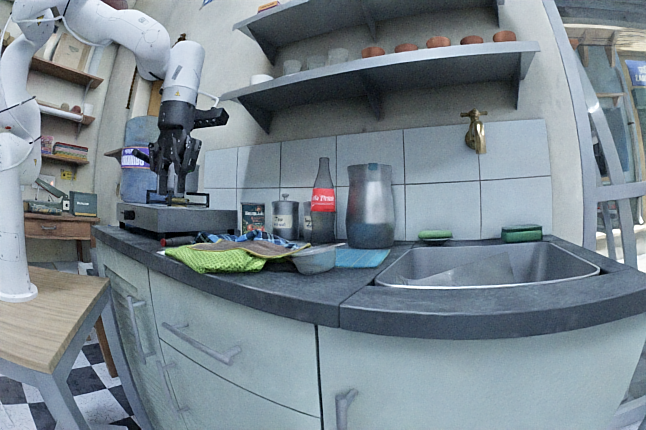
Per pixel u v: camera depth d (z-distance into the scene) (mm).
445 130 726
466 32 739
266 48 948
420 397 226
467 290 280
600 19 1237
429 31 783
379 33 846
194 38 1267
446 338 218
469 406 203
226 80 1090
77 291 348
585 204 556
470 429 193
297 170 882
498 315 204
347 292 304
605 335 160
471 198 678
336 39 904
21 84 250
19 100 248
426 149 740
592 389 146
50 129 1304
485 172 672
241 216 696
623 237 602
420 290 300
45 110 1091
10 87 219
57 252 1265
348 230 648
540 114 634
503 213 640
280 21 840
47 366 110
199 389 351
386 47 830
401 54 592
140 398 434
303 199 861
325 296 289
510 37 547
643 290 141
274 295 293
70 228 1096
